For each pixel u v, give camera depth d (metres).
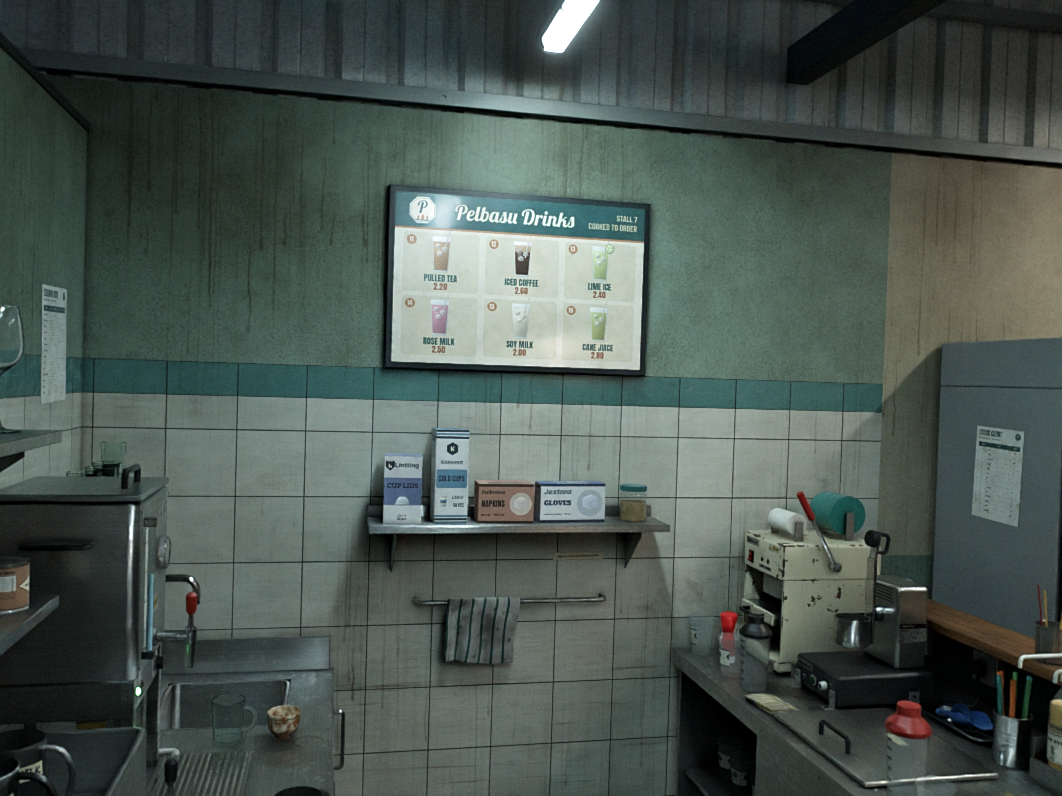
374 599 2.821
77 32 2.636
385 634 2.832
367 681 2.824
